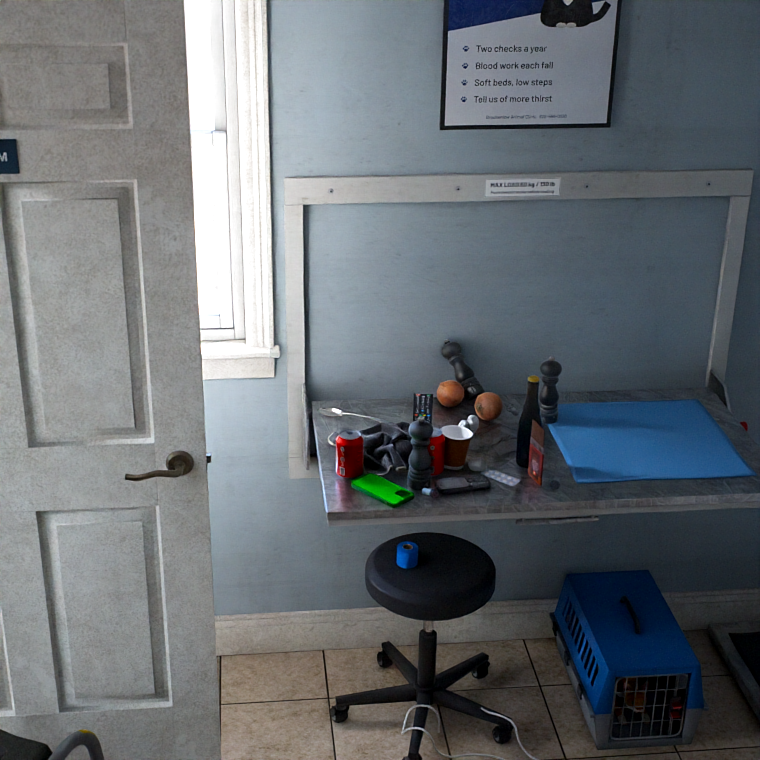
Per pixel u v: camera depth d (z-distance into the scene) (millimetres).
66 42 2512
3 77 2535
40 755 2702
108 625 3103
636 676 3335
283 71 3096
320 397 3479
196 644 3151
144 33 2520
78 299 2742
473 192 3255
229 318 3409
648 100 3220
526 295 3414
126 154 2618
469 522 3700
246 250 3271
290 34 3060
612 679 3325
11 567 3004
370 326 3405
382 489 2945
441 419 3308
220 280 3361
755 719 3553
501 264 3368
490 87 3151
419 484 2958
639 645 3407
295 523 3641
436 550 3387
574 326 3467
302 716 3546
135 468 2927
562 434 3227
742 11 3149
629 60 3172
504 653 3819
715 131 3273
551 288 3412
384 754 3408
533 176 3253
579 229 3349
